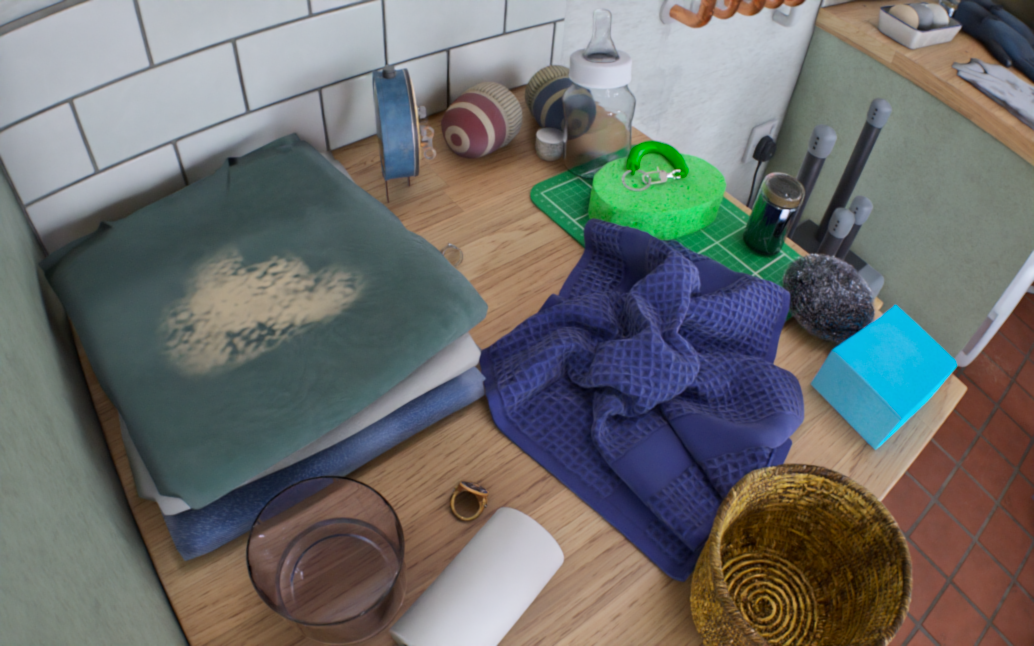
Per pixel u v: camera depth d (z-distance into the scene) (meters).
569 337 0.494
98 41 0.449
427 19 0.646
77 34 0.433
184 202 0.527
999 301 1.178
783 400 0.483
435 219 0.623
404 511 0.431
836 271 0.559
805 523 0.403
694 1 0.893
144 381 0.392
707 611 0.347
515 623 0.388
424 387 0.437
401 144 0.560
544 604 0.397
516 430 0.475
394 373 0.418
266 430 0.379
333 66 0.615
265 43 0.552
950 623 1.243
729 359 0.515
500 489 0.448
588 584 0.407
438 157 0.689
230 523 0.382
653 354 0.469
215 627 0.367
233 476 0.357
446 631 0.334
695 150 1.182
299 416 0.391
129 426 0.369
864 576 0.364
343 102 0.651
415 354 0.426
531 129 0.736
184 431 0.369
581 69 0.598
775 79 1.200
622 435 0.466
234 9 0.511
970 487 1.482
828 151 0.944
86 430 0.402
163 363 0.405
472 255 0.595
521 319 0.549
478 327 0.540
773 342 0.538
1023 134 0.903
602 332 0.511
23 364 0.312
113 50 0.463
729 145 1.253
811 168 0.974
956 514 1.430
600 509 0.438
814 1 1.103
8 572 0.171
